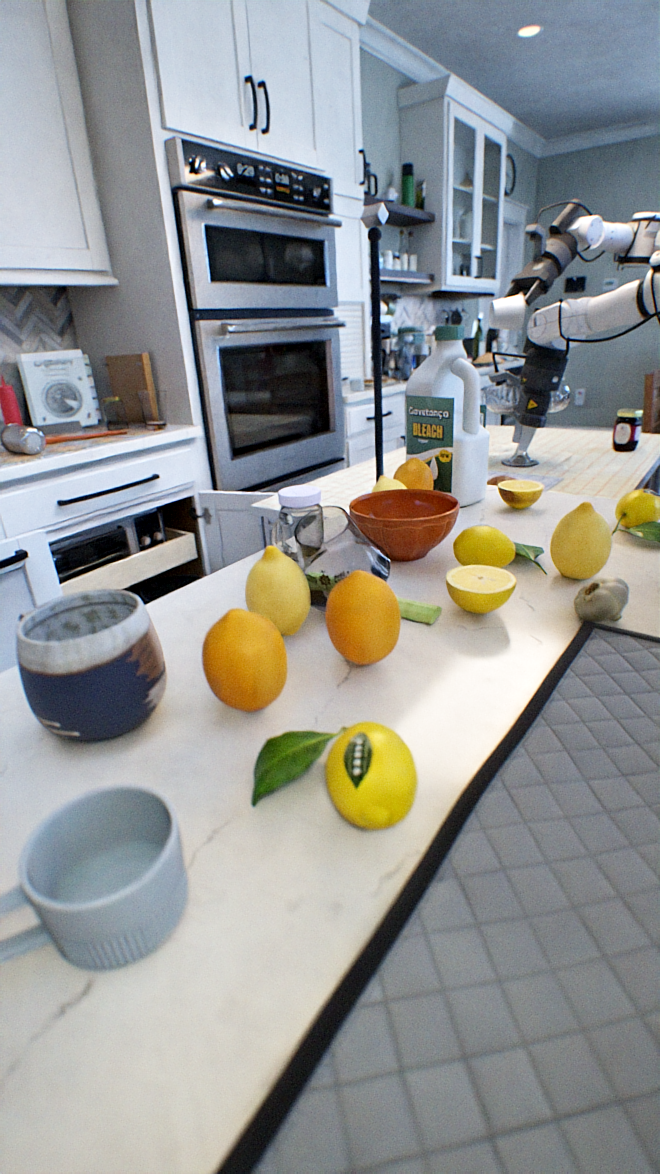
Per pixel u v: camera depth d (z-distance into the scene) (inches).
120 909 8.87
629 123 179.53
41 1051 8.43
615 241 57.88
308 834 12.07
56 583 44.52
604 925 9.57
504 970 8.95
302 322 78.65
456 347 30.70
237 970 9.48
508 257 205.84
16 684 18.23
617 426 69.40
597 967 8.93
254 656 14.42
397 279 128.05
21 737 15.67
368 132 123.50
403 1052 7.91
